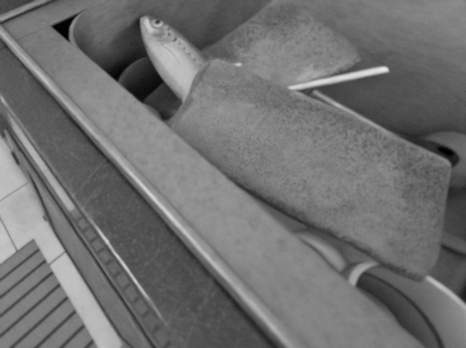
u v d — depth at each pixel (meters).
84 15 0.261
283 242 0.128
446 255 0.269
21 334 0.794
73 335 0.786
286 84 0.252
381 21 0.314
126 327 0.405
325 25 0.238
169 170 0.154
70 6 0.265
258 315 0.109
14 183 1.093
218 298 0.119
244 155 0.223
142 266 0.129
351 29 0.339
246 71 0.249
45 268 0.896
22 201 1.045
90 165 0.162
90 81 0.201
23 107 0.194
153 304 0.120
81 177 0.158
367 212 0.196
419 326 0.198
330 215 0.199
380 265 0.193
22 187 1.080
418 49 0.301
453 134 0.290
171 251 0.132
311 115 0.225
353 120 0.219
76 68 0.210
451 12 0.272
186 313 0.117
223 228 0.134
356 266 0.192
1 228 0.987
